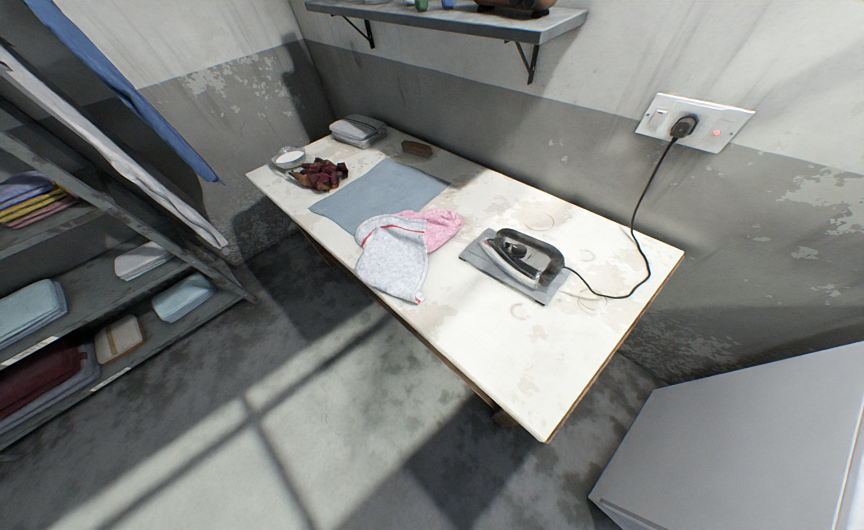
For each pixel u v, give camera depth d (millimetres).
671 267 729
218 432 1274
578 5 588
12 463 1272
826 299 631
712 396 845
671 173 677
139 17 1034
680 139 613
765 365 755
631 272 730
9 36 888
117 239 1380
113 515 1121
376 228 880
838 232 546
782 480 507
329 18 1164
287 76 1455
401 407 1270
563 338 639
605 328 645
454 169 1084
